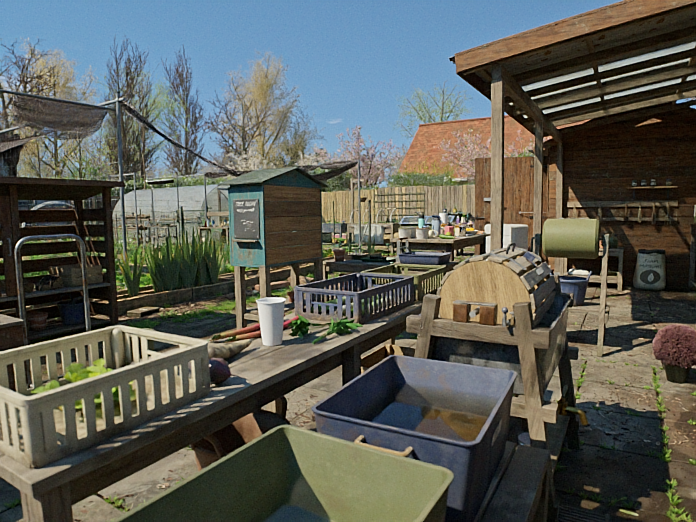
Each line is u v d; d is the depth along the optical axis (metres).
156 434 0.892
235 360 1.310
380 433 0.977
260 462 0.914
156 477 1.927
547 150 7.539
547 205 7.105
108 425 0.844
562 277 3.872
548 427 1.988
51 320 4.788
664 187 6.166
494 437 1.066
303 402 2.719
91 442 0.814
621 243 6.645
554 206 7.067
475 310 1.564
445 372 1.373
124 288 6.083
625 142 6.502
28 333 3.786
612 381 2.928
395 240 5.399
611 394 2.711
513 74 4.170
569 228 3.586
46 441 0.746
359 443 0.965
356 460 0.884
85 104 5.427
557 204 6.948
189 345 1.085
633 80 4.637
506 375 1.289
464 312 1.568
